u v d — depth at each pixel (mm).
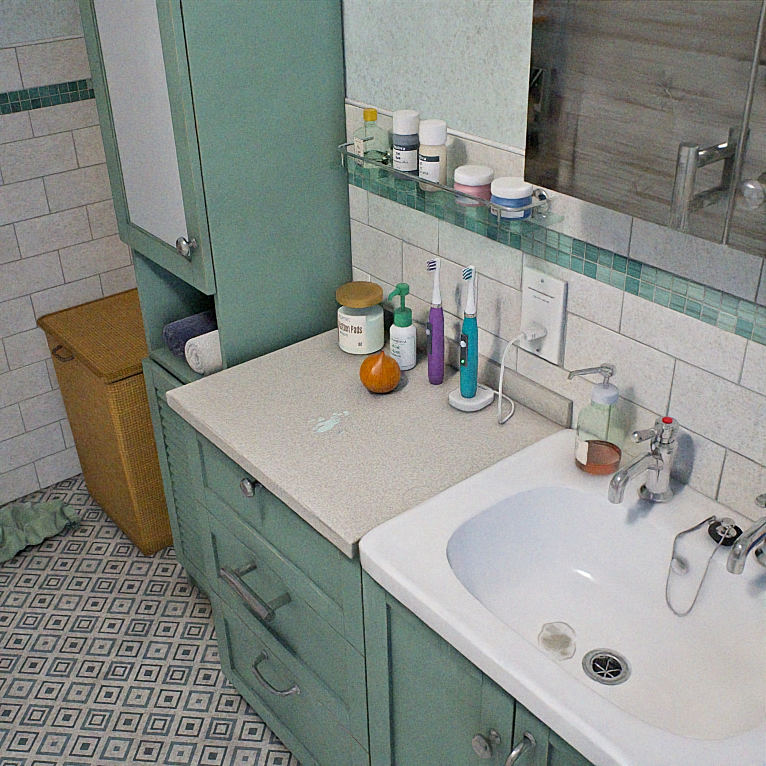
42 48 2353
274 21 1588
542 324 1511
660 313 1332
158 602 2406
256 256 1750
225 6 1522
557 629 1346
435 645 1280
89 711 2109
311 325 1902
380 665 1419
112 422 2330
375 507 1382
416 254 1731
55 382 2731
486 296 1616
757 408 1258
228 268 1721
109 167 1878
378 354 1645
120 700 2134
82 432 2593
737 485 1328
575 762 1095
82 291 2675
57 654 2260
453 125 1548
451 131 1542
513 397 1630
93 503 2773
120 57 1686
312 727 1758
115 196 1905
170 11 1470
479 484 1416
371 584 1352
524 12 1352
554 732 1109
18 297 2564
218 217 1666
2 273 2508
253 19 1562
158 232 1816
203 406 1639
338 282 1903
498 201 1376
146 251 1874
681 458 1393
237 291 1754
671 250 1281
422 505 1367
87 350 2358
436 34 1508
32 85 2372
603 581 1411
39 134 2429
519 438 1529
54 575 2504
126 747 2023
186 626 2330
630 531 1368
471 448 1508
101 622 2349
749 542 1166
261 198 1708
